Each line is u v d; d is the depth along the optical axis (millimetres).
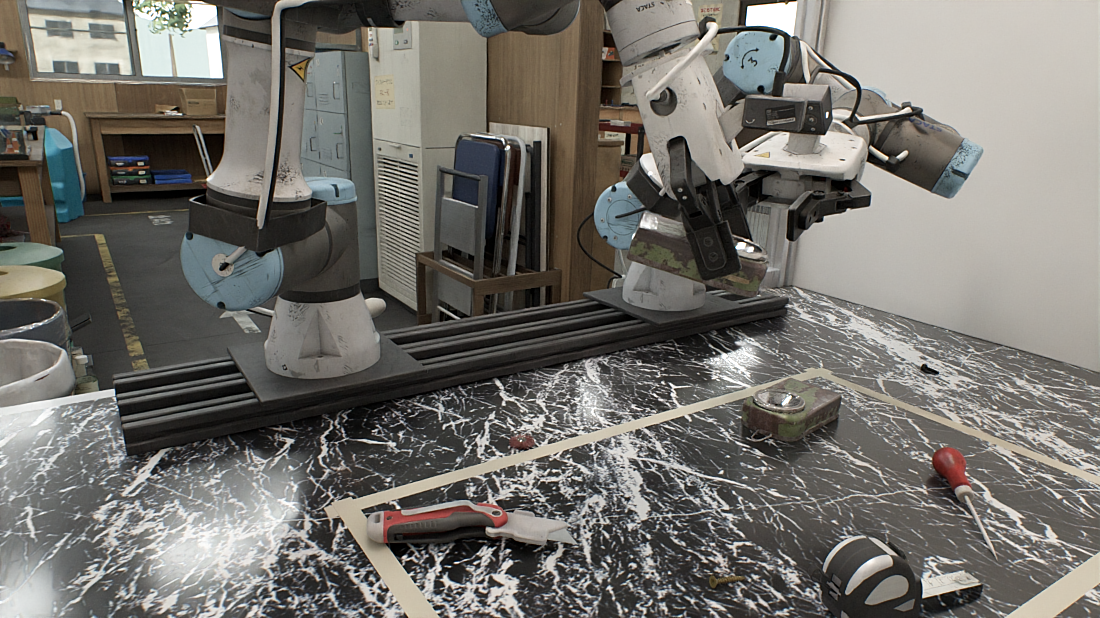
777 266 1344
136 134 6674
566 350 944
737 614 494
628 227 929
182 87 6781
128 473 645
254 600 492
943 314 1135
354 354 787
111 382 2552
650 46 524
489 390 848
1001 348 1053
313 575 519
